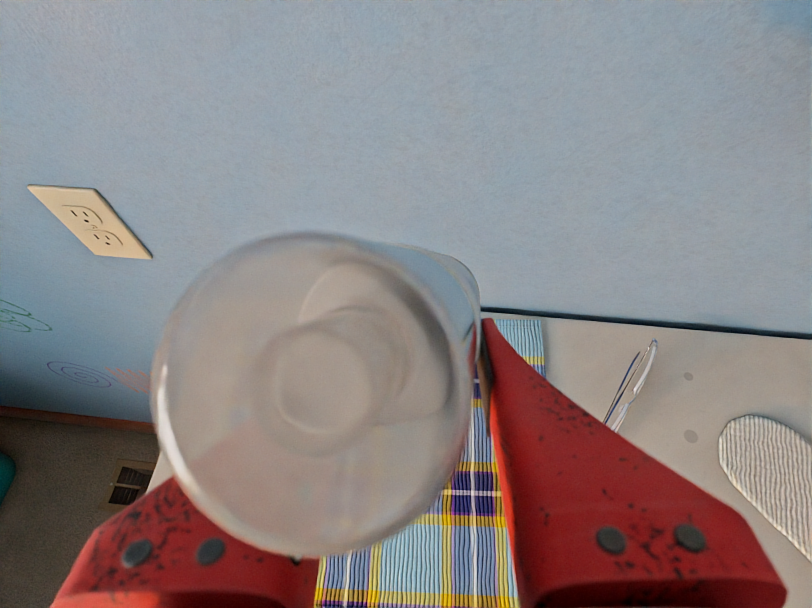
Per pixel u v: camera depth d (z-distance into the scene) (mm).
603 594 77
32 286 688
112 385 1061
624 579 75
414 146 386
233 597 78
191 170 442
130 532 86
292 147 403
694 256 459
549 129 357
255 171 433
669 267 477
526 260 496
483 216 447
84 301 709
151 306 696
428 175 411
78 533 1272
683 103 326
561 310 570
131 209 503
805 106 318
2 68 370
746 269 466
